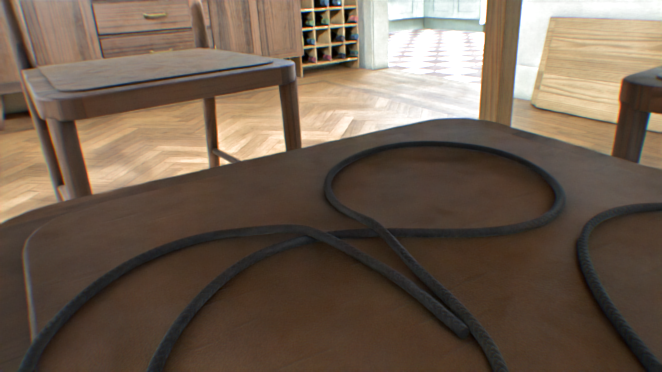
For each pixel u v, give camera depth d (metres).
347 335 0.176
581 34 2.034
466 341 0.171
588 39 2.011
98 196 0.318
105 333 0.183
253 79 0.782
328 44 3.269
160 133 2.112
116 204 0.294
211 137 1.185
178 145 1.936
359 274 0.213
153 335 0.181
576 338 0.170
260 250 0.226
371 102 2.486
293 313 0.189
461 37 5.042
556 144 0.375
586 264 0.204
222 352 0.171
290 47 2.903
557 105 2.138
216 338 0.178
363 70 3.403
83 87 0.674
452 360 0.162
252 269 0.220
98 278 0.210
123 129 2.200
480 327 0.170
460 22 5.571
